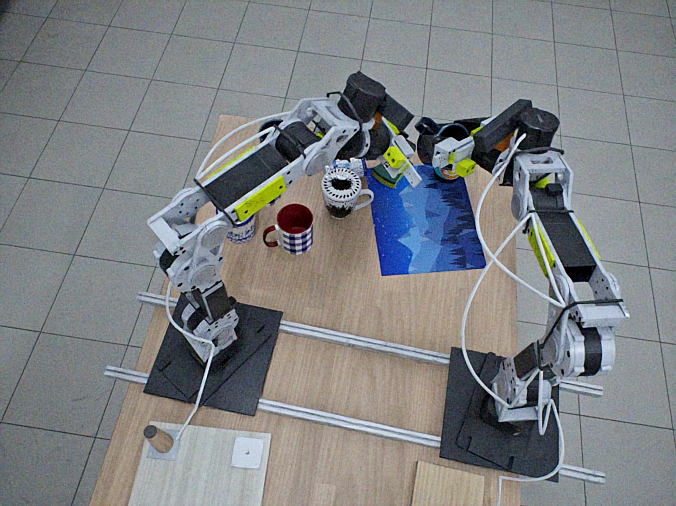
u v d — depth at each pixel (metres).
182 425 1.097
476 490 1.060
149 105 2.671
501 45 2.985
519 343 2.150
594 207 2.483
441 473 1.072
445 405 1.130
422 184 1.432
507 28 3.055
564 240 0.828
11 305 2.140
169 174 2.475
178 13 3.004
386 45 2.947
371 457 1.099
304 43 2.929
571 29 3.073
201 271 0.819
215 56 2.854
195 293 0.955
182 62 2.823
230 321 1.037
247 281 1.278
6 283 2.184
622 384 2.086
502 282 1.304
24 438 1.904
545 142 0.889
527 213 0.888
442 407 1.154
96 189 2.420
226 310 0.980
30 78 2.725
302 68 2.837
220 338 1.035
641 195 2.527
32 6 2.983
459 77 2.852
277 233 1.344
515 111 0.935
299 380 1.169
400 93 2.779
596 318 0.727
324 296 1.267
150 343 1.196
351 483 1.074
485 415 1.080
